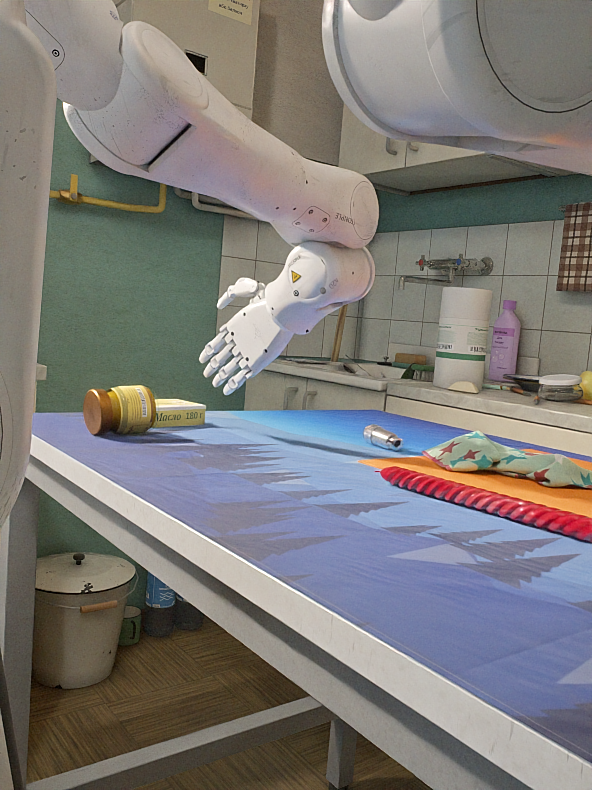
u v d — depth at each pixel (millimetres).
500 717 325
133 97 560
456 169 1996
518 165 1858
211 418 1154
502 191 2093
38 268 302
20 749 1063
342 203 783
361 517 632
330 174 771
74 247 1940
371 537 574
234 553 510
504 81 227
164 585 2117
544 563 544
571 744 301
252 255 2271
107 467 744
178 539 577
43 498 1979
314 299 823
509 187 2074
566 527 617
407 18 236
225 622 537
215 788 1481
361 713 415
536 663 374
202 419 1076
